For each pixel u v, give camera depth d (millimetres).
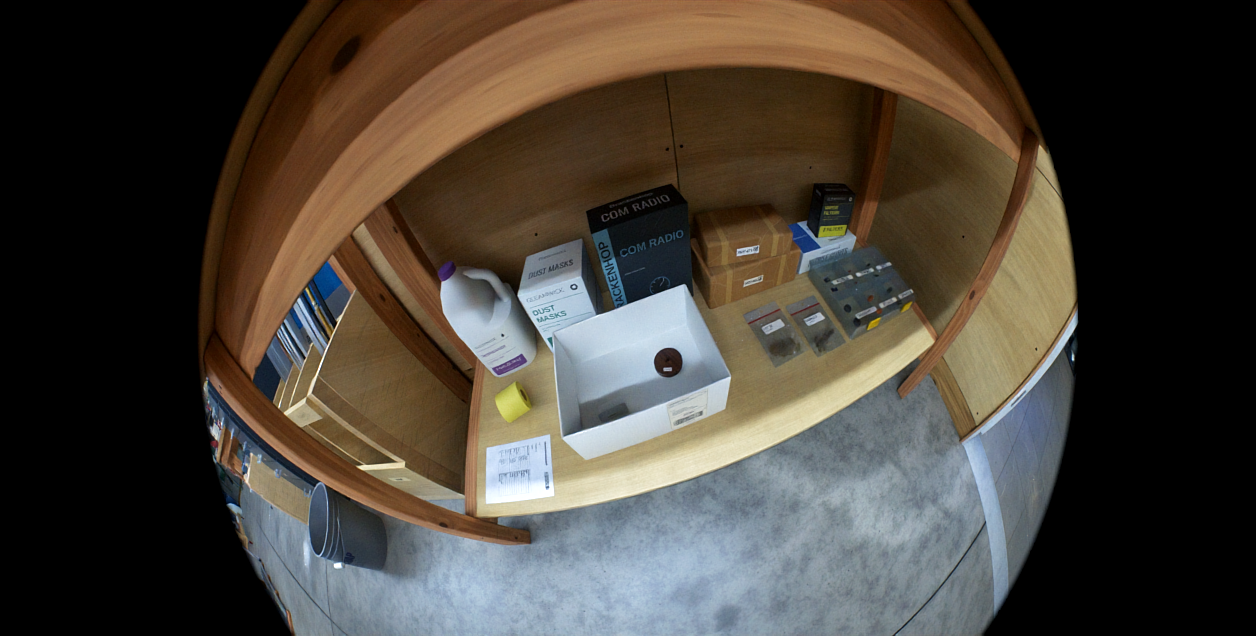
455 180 500
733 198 701
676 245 600
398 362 598
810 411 488
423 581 547
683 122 538
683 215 552
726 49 69
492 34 51
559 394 492
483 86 63
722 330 646
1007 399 243
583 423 572
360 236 475
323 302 369
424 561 595
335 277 459
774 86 485
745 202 715
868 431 625
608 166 581
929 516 391
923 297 628
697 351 622
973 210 320
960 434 457
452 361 885
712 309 687
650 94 482
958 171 331
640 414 443
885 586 346
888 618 277
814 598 417
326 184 54
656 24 61
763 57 70
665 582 543
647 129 537
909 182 556
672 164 607
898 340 511
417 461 567
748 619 438
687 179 642
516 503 489
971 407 414
